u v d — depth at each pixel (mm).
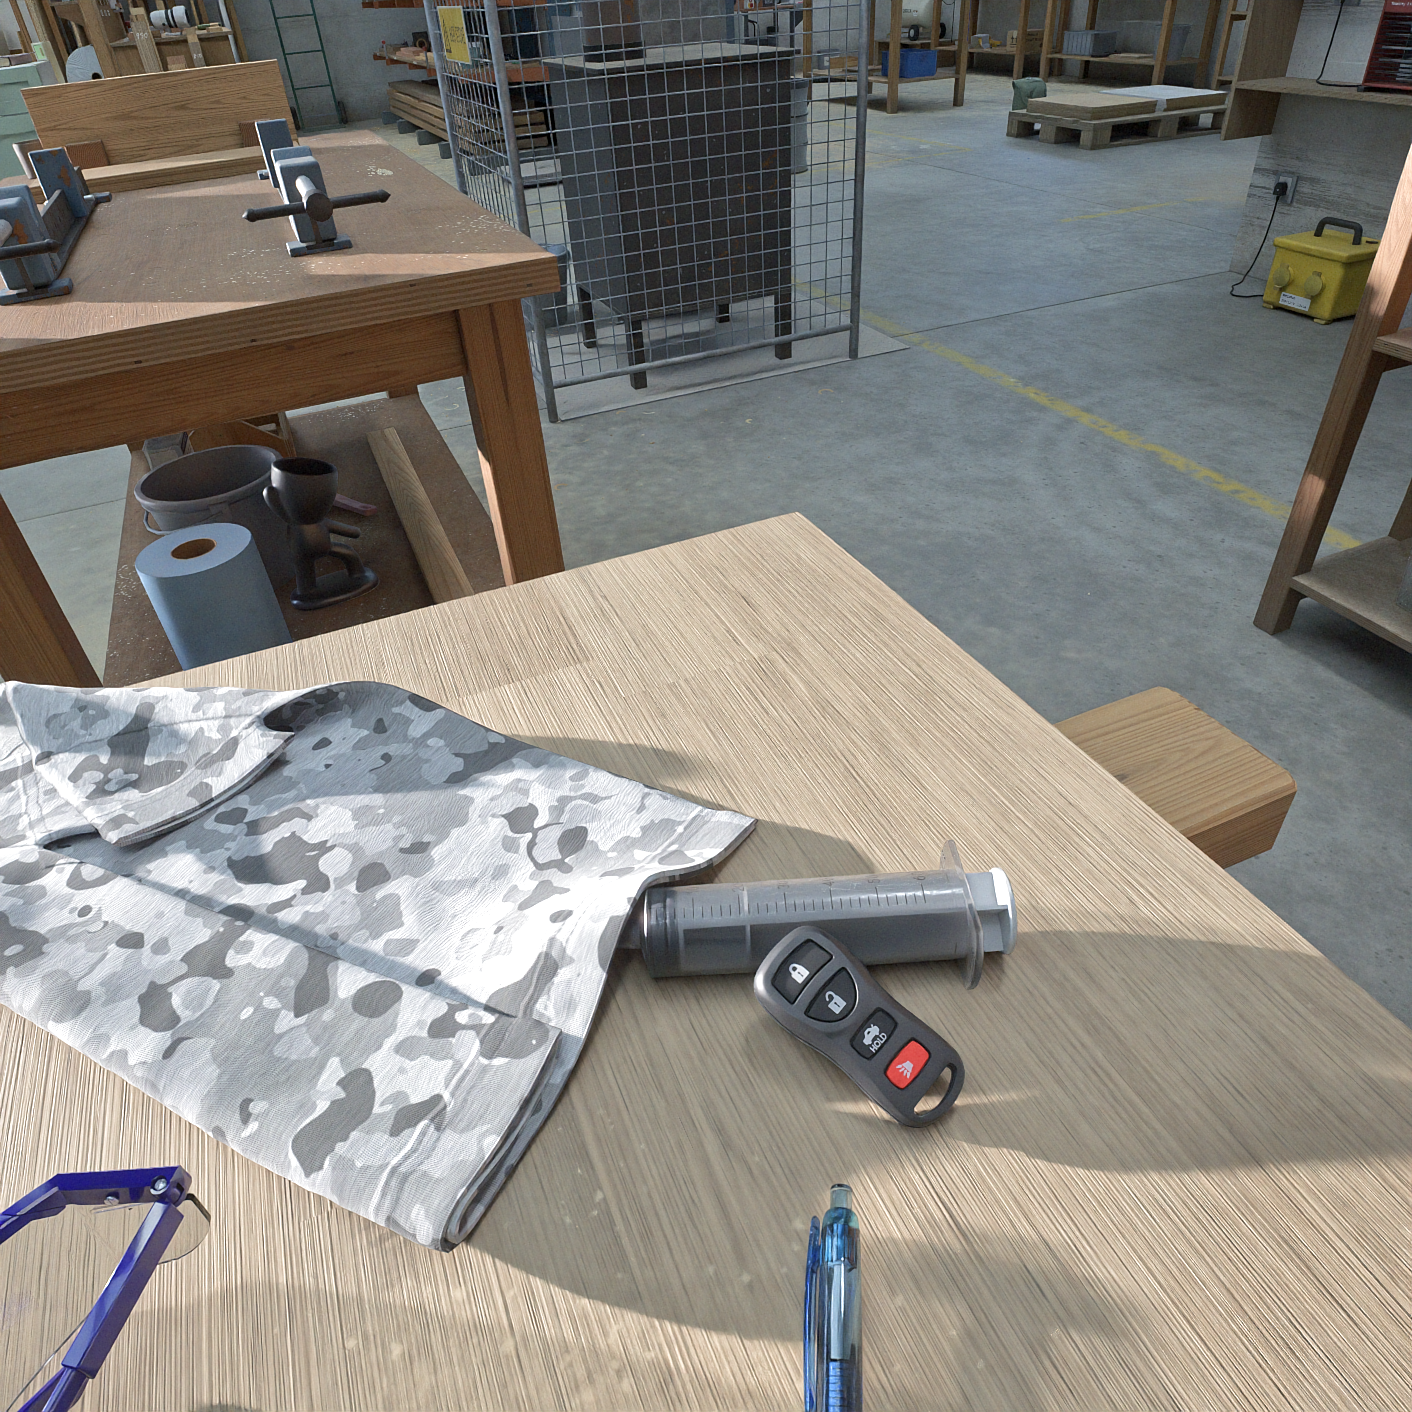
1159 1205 271
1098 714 487
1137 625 1741
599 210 2667
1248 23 2945
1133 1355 242
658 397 2778
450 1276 267
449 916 365
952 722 445
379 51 8643
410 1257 272
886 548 2016
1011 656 1689
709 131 2520
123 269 1093
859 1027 299
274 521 1531
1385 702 1531
